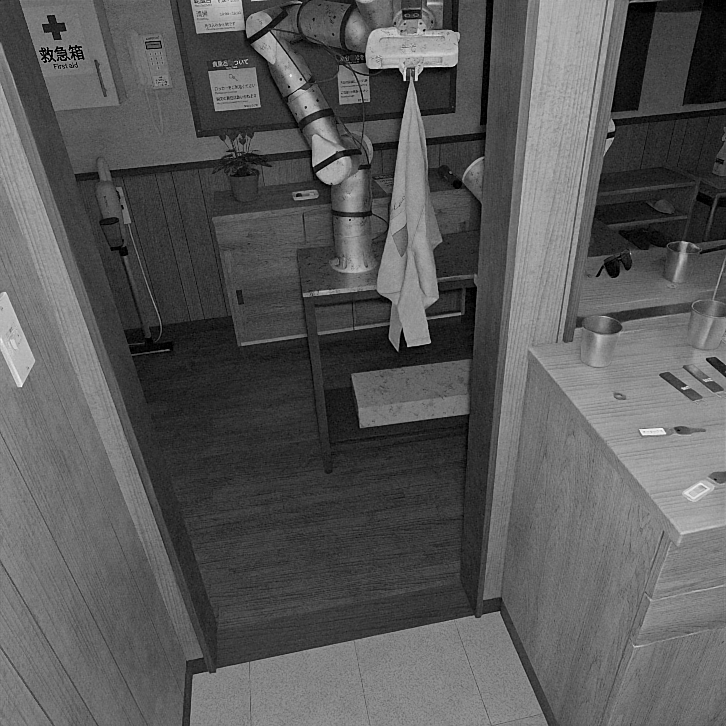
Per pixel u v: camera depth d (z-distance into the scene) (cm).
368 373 241.7
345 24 149.9
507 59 99.4
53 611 86.5
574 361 120.1
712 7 283.1
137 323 321.2
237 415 264.1
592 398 109.6
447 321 320.1
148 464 125.0
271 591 186.5
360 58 271.0
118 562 118.2
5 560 75.2
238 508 217.0
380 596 182.8
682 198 316.5
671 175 314.5
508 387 131.0
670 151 325.2
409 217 139.6
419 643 169.2
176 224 296.8
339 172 173.7
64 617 89.9
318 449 241.9
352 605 180.8
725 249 161.8
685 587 94.1
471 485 158.2
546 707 148.3
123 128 269.5
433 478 224.3
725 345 122.0
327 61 269.2
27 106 86.4
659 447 97.6
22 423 85.4
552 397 118.5
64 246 96.1
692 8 287.4
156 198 288.4
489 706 153.7
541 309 121.5
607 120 101.8
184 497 223.2
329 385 279.8
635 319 132.1
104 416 115.9
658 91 306.1
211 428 257.4
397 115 286.4
